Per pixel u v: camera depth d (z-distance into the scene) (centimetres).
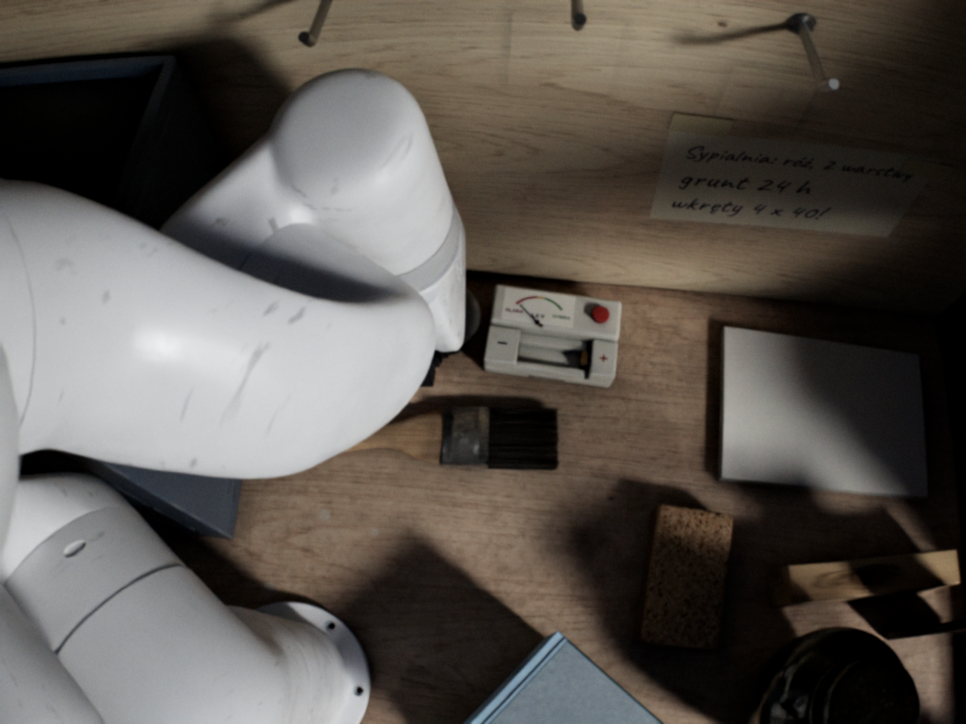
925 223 55.9
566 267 68.3
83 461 38.4
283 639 41.0
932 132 45.8
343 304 26.5
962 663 58.6
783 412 65.5
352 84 33.2
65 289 18.8
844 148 48.9
